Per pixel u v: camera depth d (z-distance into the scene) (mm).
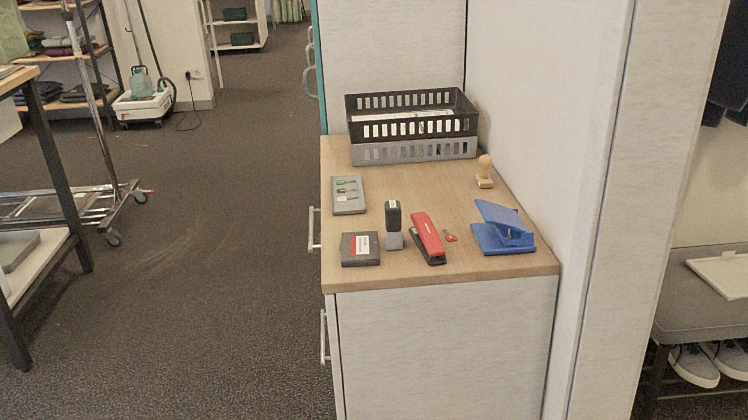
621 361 1053
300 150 3699
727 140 1641
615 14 786
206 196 3141
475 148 1521
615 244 928
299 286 2338
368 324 1099
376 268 1082
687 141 851
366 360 1142
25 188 3345
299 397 1798
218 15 6425
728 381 1780
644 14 757
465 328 1124
